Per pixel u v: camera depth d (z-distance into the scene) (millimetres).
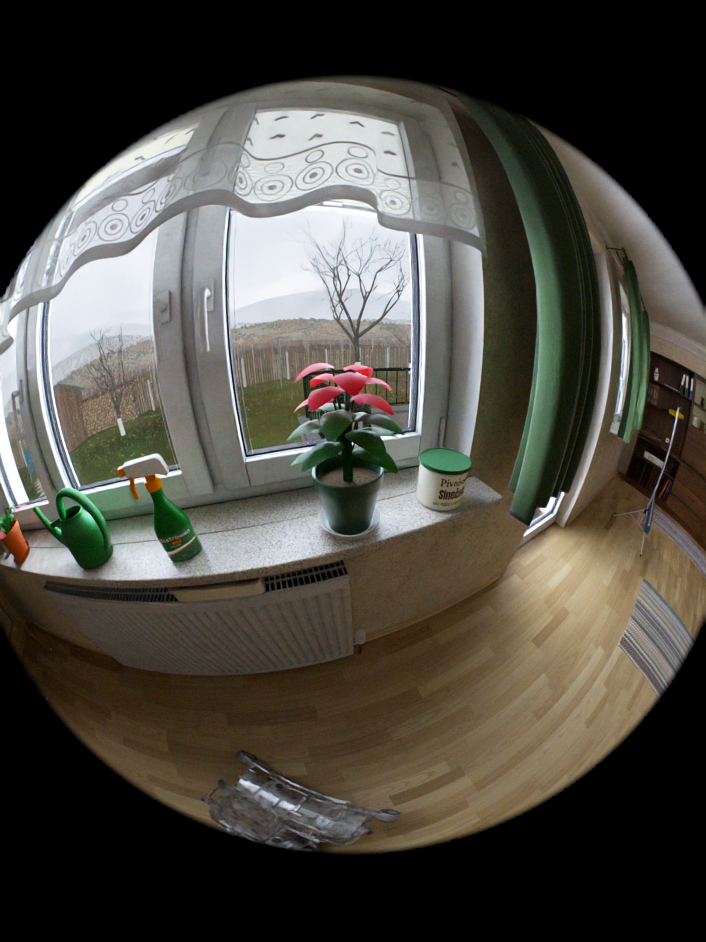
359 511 431
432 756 385
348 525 449
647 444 1564
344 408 429
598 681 337
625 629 481
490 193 277
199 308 319
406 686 725
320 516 501
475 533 830
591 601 808
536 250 227
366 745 477
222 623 489
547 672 572
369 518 466
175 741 292
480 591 1140
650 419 1442
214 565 390
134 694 413
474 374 547
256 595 471
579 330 281
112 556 351
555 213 154
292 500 590
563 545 1299
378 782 298
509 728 394
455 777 250
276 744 453
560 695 417
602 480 1684
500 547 1000
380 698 684
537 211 164
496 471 709
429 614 1029
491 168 214
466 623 975
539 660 653
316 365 344
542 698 458
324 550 440
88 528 294
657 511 1168
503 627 898
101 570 304
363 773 346
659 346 889
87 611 317
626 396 887
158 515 339
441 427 666
